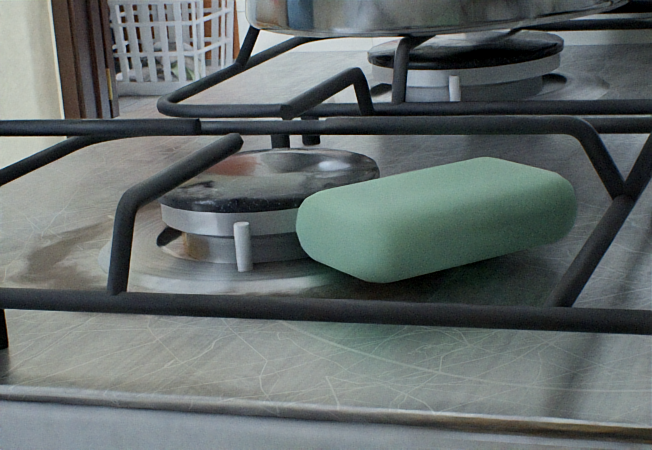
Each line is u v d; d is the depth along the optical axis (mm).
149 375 394
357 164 497
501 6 628
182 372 394
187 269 472
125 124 512
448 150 616
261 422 372
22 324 443
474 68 685
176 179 433
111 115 4728
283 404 368
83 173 629
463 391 366
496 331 405
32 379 398
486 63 683
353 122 484
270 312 389
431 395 365
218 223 475
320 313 384
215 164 461
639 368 371
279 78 814
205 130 622
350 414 362
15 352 419
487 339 399
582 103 602
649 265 449
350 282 456
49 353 416
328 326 419
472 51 694
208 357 403
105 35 4665
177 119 507
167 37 6065
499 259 467
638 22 799
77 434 390
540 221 452
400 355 393
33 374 401
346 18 639
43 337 430
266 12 673
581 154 591
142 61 5930
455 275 455
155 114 743
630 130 563
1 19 4268
